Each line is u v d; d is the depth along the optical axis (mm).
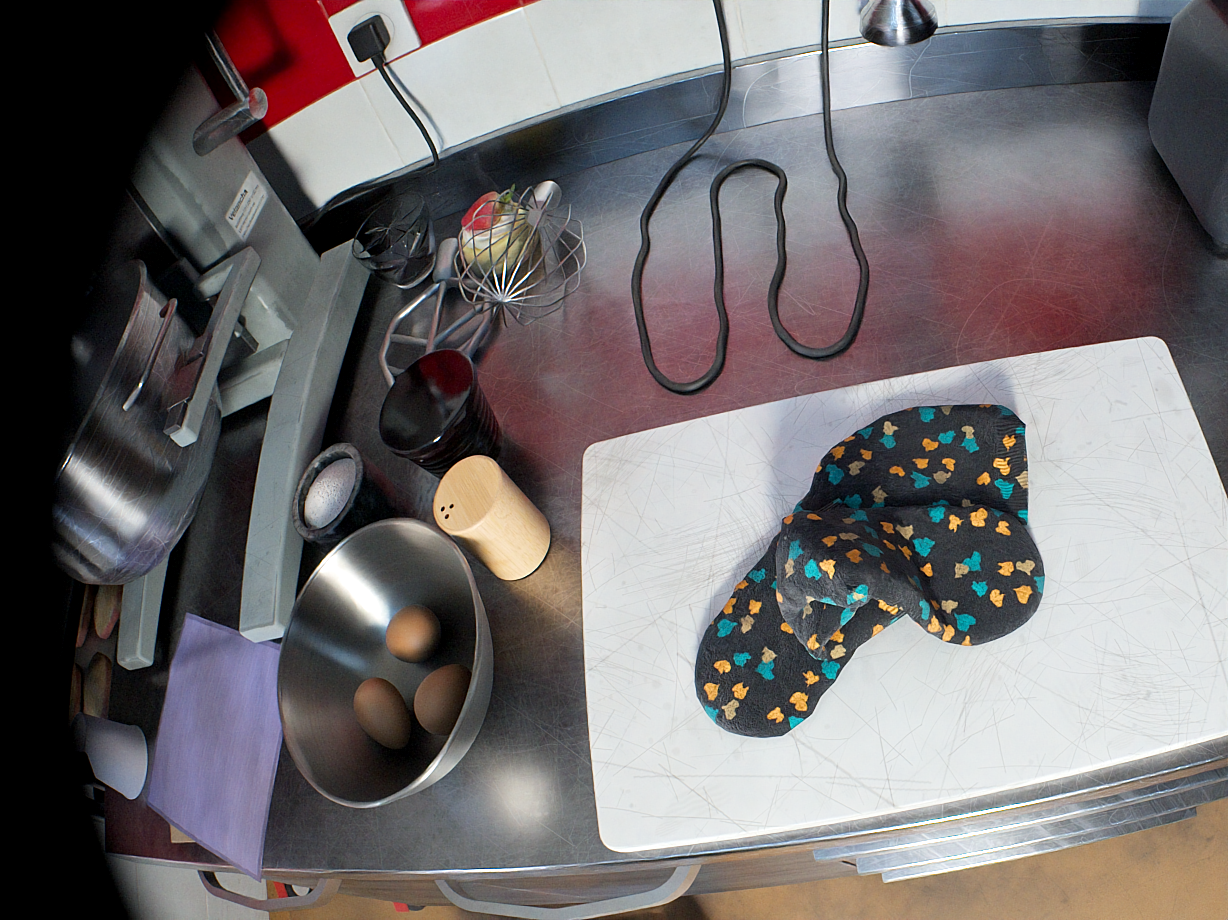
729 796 478
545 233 707
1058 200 704
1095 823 755
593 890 882
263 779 475
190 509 447
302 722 437
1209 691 505
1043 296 655
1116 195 708
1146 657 515
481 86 623
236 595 545
